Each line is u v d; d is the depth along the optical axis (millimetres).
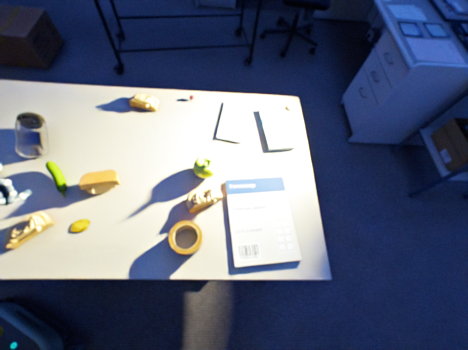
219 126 986
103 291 1334
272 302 1368
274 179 888
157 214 807
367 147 1948
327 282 1440
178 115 1013
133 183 853
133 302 1319
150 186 853
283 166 932
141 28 2465
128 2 2664
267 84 2209
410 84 1423
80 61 2174
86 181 780
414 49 1412
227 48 2414
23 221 735
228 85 2166
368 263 1510
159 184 859
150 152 918
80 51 2236
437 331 1361
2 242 732
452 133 1495
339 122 2054
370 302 1405
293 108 1080
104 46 2293
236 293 1377
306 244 795
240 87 2165
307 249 788
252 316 1328
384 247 1566
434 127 1693
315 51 2496
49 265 711
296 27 2469
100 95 1035
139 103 993
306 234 811
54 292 1316
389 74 1527
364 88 1780
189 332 1273
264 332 1297
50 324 1156
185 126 989
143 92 1061
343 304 1390
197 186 866
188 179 876
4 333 1010
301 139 1001
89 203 808
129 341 1237
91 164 876
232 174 899
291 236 792
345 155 1894
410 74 1359
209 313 1321
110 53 2253
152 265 731
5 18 1928
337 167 1835
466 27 1506
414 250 1572
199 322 1297
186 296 1351
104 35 2369
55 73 2082
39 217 744
